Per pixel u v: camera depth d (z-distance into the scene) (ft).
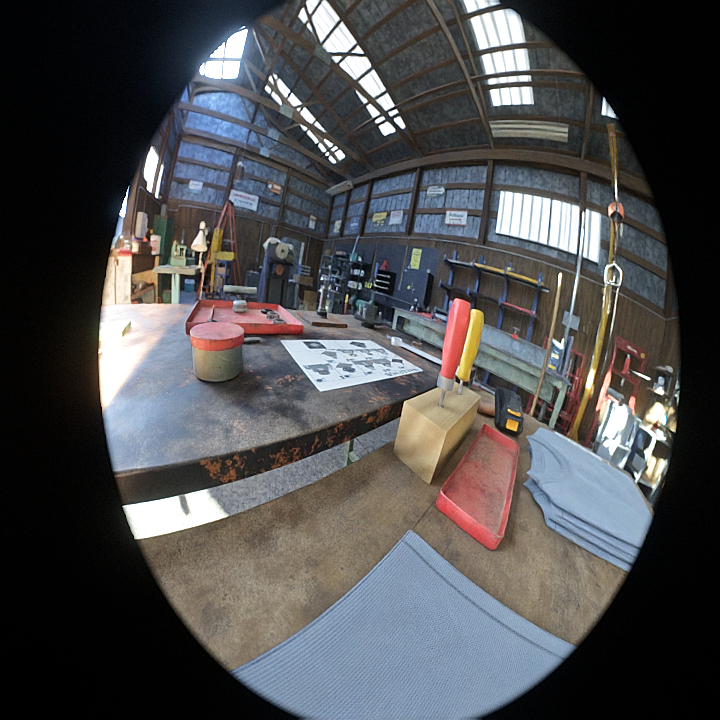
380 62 8.475
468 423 1.083
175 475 0.274
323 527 0.500
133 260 3.031
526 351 4.764
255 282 16.115
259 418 0.575
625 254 5.699
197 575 0.207
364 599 0.342
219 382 0.632
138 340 0.522
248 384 0.711
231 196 15.529
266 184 18.400
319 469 3.887
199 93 7.260
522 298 10.680
